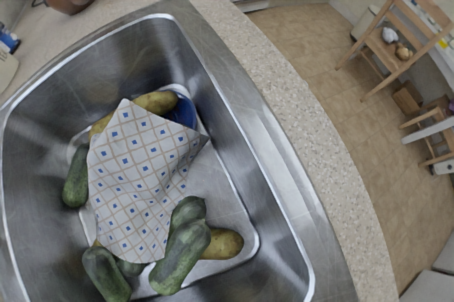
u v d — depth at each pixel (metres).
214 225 0.302
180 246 0.209
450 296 0.386
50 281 0.163
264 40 0.191
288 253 0.174
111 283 0.212
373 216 0.140
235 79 0.173
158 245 0.238
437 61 0.550
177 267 0.206
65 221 0.257
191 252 0.209
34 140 0.244
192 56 0.206
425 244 0.873
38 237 0.184
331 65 1.274
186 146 0.277
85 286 0.220
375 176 1.042
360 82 1.239
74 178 0.274
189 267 0.213
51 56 0.203
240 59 0.183
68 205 0.270
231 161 0.261
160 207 0.304
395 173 1.041
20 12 0.296
